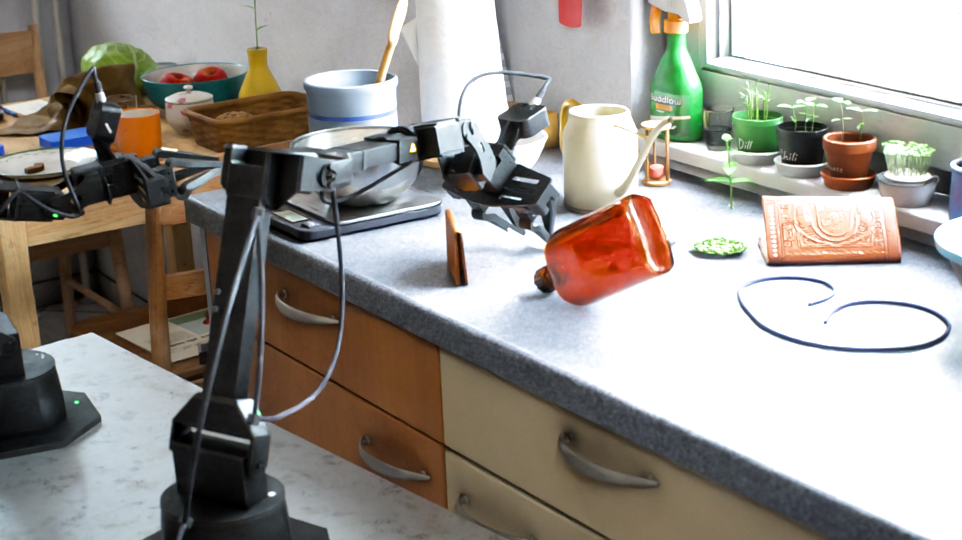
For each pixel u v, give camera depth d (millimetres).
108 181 1995
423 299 1897
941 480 1396
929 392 1582
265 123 3039
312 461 1917
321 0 3158
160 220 2622
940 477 1402
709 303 1850
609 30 2457
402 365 1976
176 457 1648
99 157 1989
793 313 1809
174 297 2703
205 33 3624
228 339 1623
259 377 1594
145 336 2953
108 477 1889
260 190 1607
